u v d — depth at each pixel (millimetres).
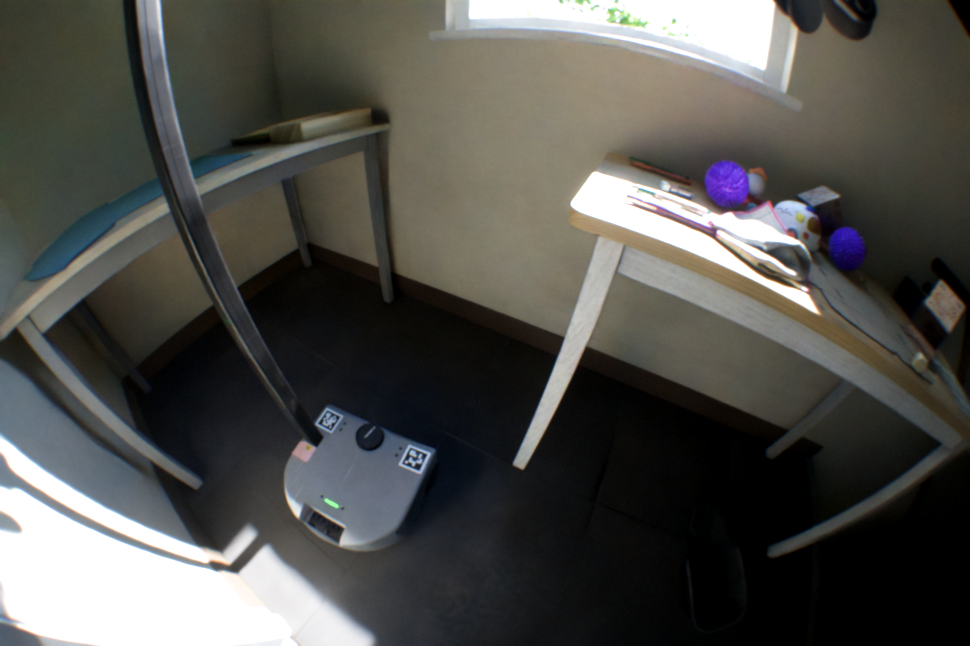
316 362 1101
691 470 773
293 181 1369
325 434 723
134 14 99
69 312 555
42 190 341
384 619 507
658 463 809
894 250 263
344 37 762
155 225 431
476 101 747
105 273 353
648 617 468
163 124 205
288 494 592
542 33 526
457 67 701
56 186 388
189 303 1079
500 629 497
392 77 804
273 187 1279
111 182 588
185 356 1069
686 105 486
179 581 302
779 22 237
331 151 783
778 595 376
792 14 62
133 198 500
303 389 1006
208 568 438
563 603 537
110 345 702
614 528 674
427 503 748
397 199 1116
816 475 695
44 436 196
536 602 545
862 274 333
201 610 281
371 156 923
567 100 632
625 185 412
